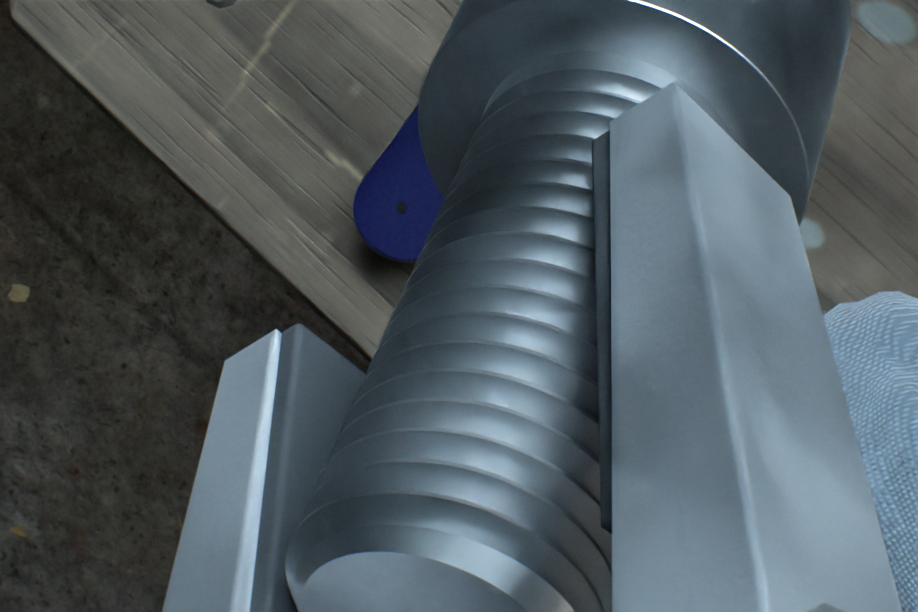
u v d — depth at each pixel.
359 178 0.437
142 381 1.484
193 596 0.136
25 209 1.487
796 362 0.124
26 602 1.554
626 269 0.126
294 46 0.436
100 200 1.466
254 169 0.444
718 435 0.111
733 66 0.150
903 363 0.383
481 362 0.131
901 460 0.370
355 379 0.152
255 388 0.148
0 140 1.483
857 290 0.409
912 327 0.388
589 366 0.133
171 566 1.507
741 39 0.150
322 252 0.443
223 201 0.448
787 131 0.152
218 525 0.139
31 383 1.514
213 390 1.468
